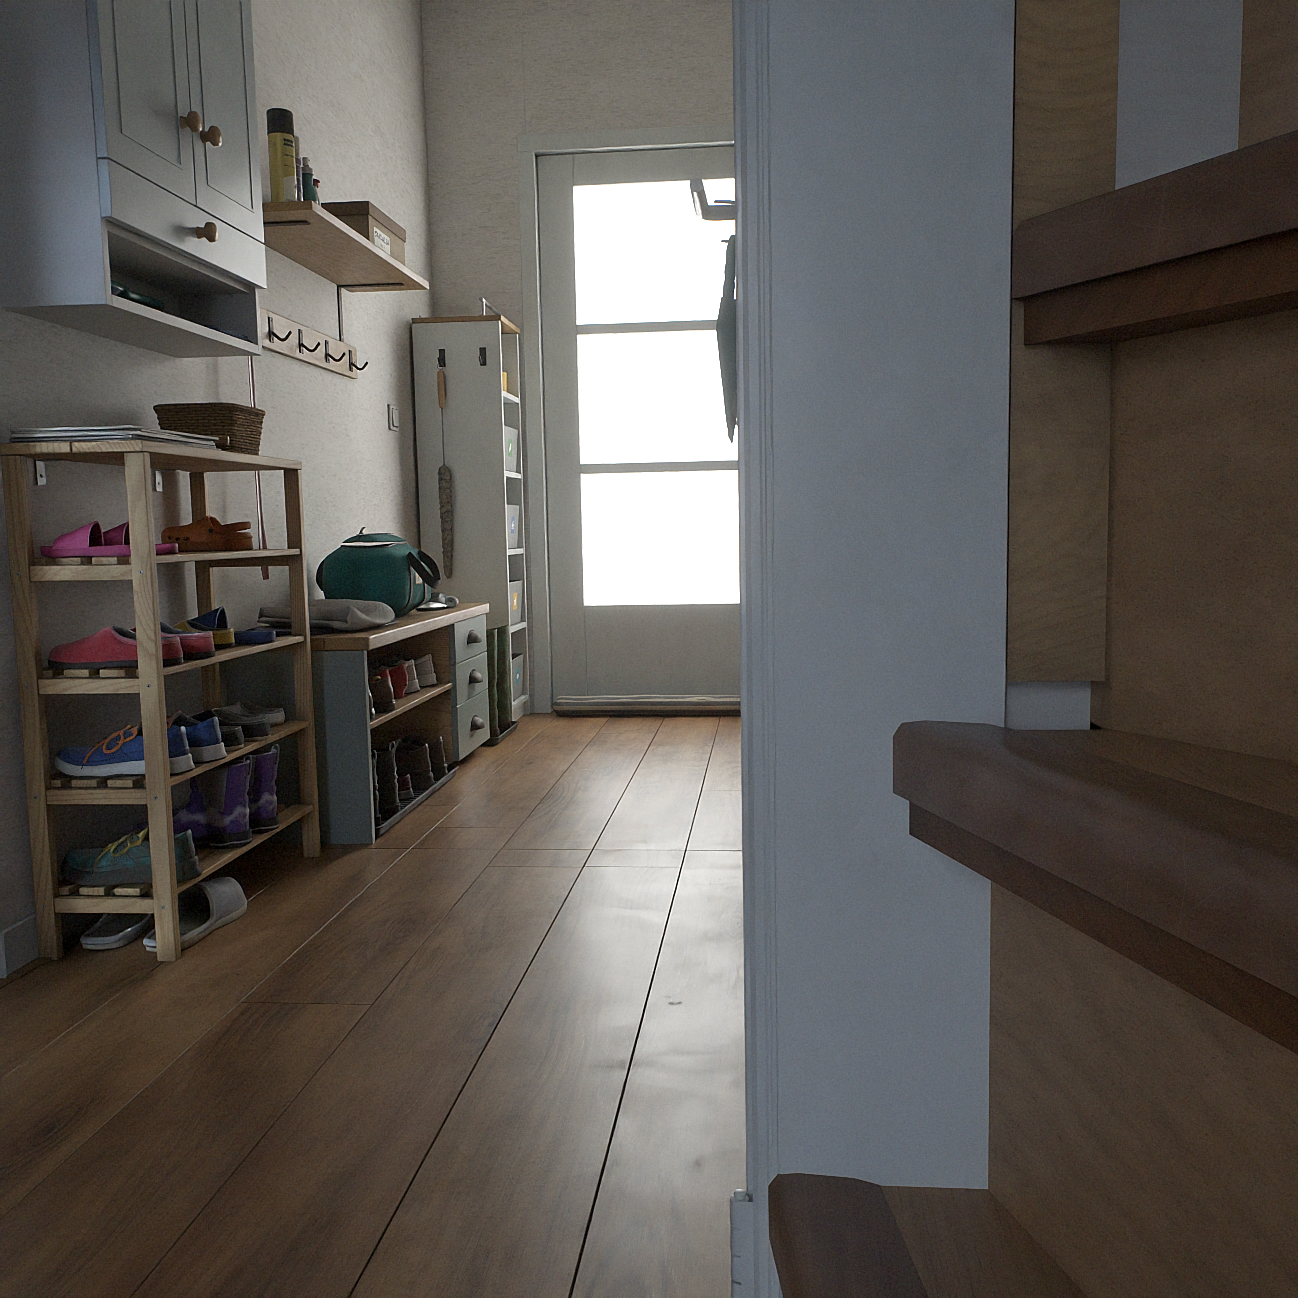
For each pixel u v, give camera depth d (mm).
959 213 490
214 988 1883
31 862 2033
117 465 2311
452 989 1857
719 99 4315
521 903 2276
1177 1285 405
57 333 2122
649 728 4211
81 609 2186
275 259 3060
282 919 2211
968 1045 527
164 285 2410
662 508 4539
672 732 4121
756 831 677
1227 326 446
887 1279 466
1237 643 451
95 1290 1137
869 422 502
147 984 1906
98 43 1898
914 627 510
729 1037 1663
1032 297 489
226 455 2204
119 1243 1211
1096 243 449
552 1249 1184
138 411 2389
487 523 4221
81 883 2039
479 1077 1558
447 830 2840
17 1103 1515
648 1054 1615
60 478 2126
